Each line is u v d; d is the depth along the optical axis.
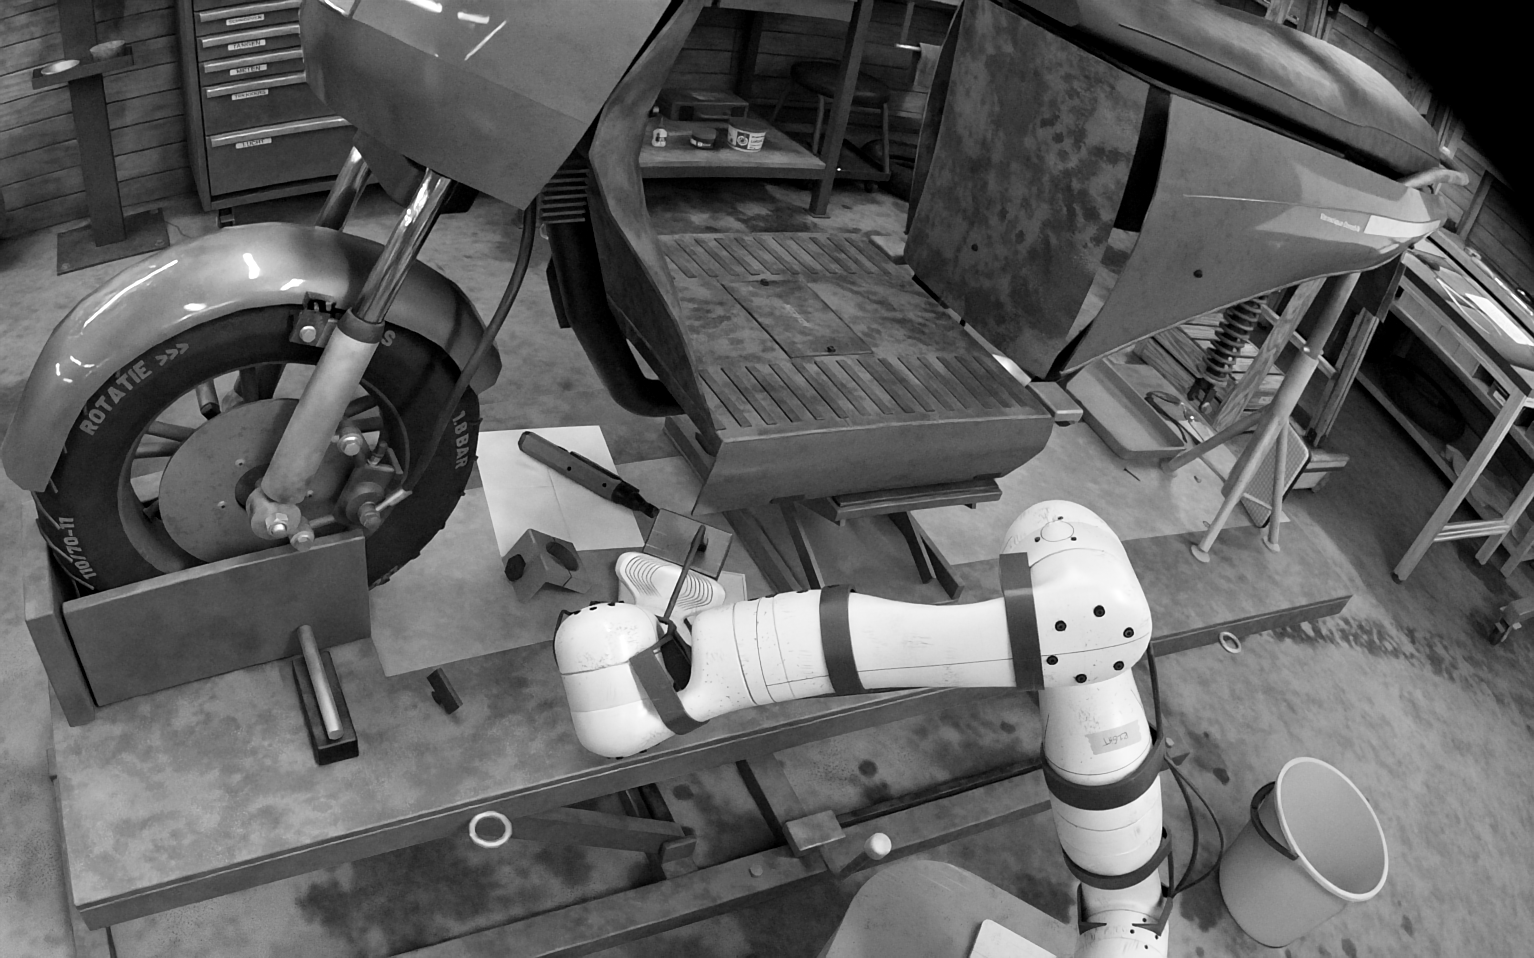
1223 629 1.278
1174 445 1.457
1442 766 1.842
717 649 0.674
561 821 1.375
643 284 0.868
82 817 1.007
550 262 1.079
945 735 1.752
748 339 0.966
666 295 0.723
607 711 0.712
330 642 1.115
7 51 2.059
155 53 2.254
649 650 0.692
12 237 2.600
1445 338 2.237
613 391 1.016
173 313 0.740
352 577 1.045
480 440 1.312
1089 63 0.674
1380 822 1.737
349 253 0.782
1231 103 0.853
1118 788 0.686
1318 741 1.832
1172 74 0.869
